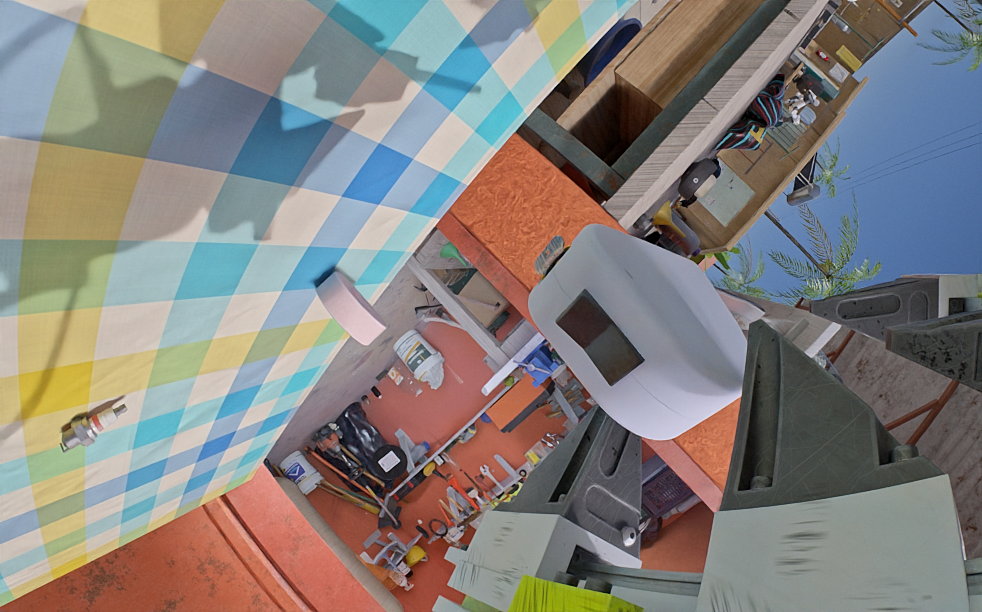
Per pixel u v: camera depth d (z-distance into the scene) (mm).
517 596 74
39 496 178
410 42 203
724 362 97
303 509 2649
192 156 153
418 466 3562
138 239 156
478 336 1829
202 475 413
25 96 72
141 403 235
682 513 2970
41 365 138
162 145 135
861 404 55
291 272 289
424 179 339
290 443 3074
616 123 830
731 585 50
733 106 569
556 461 130
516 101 345
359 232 324
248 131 169
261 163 191
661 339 93
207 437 360
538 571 91
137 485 296
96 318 158
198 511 733
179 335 229
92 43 81
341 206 279
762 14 458
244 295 261
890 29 6286
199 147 152
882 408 1603
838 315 133
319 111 196
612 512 112
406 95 239
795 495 54
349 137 231
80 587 402
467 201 555
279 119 179
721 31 518
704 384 92
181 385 266
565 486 118
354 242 330
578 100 605
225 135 160
